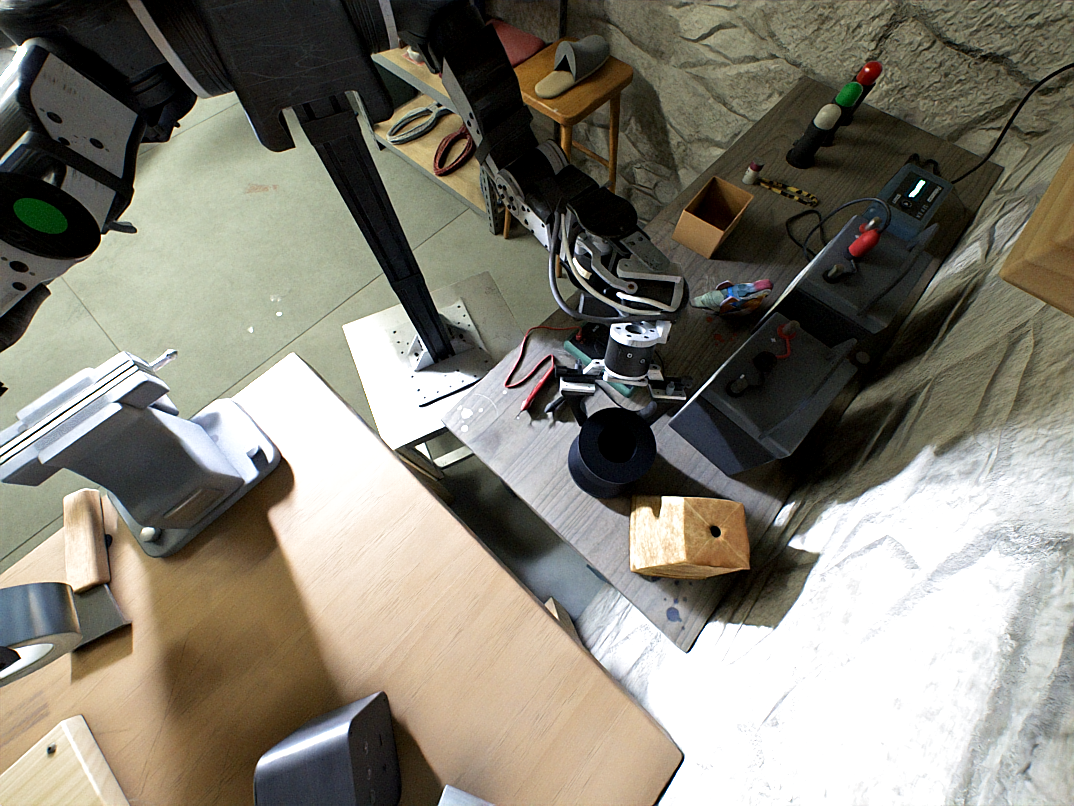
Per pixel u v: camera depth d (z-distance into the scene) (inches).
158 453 15.91
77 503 17.38
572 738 14.88
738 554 16.13
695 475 23.40
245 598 16.62
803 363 19.30
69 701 15.24
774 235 30.49
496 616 16.41
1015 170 31.04
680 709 17.19
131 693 15.35
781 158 33.76
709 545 16.22
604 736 14.91
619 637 30.36
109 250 68.44
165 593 16.68
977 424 14.47
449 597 16.67
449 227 70.80
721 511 16.75
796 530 19.79
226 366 60.04
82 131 11.51
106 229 13.23
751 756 12.34
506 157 18.19
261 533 17.61
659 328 17.15
